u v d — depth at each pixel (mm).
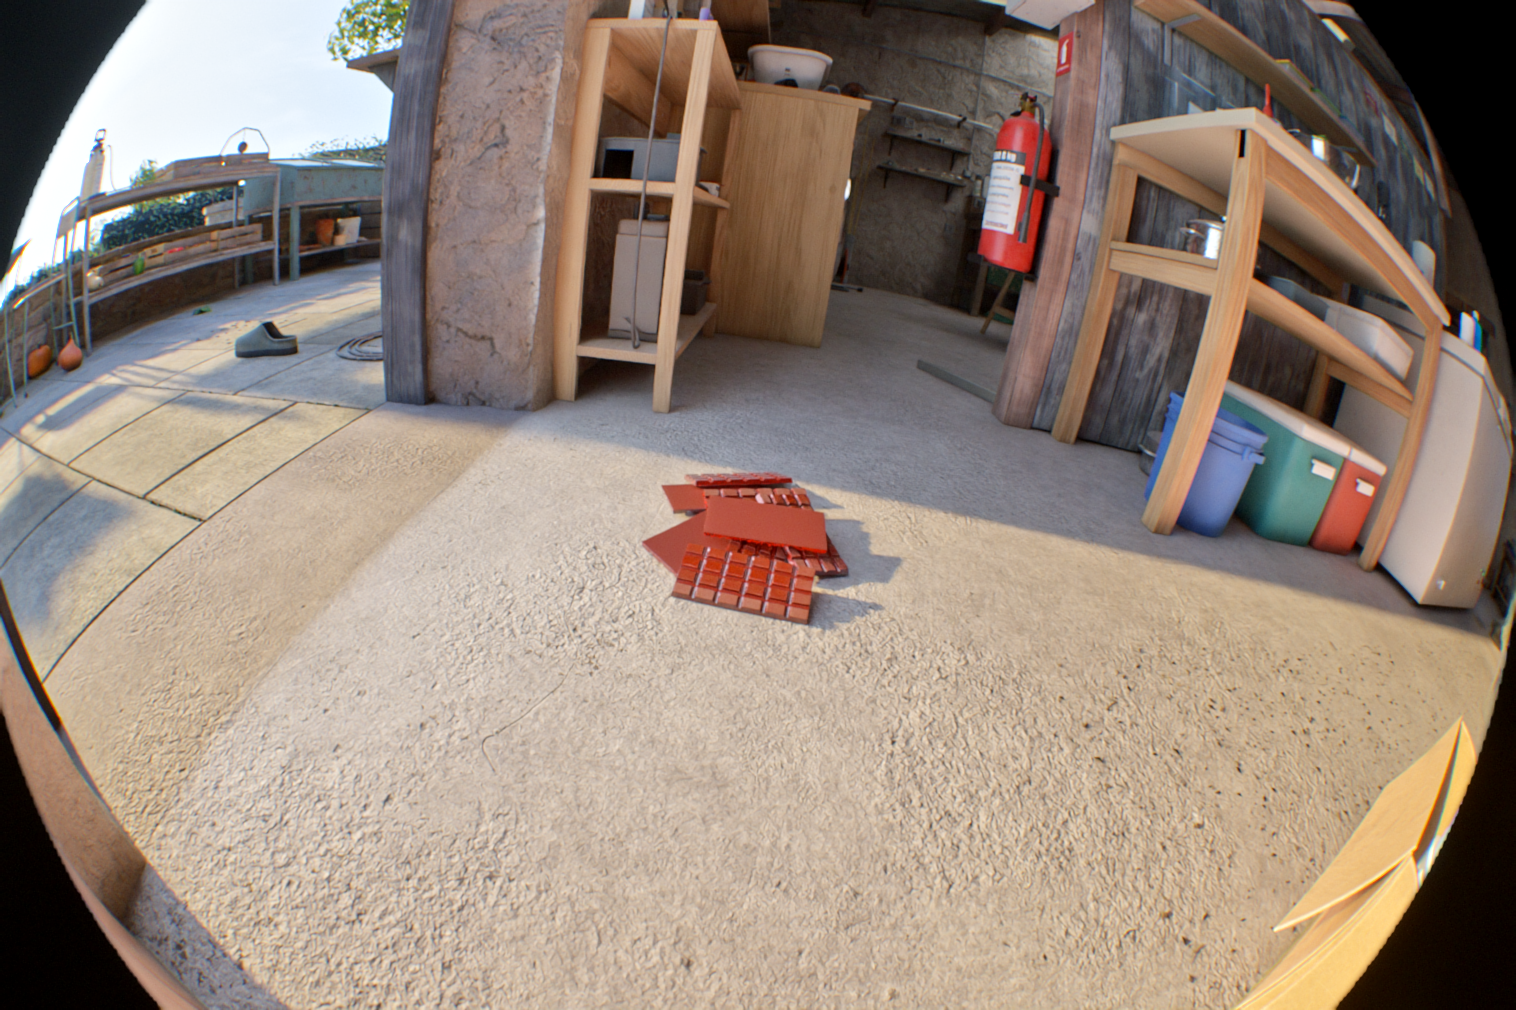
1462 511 647
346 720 398
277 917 220
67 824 91
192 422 848
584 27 826
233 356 1287
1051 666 604
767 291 1930
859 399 1482
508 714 454
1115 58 1007
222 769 300
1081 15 962
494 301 991
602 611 603
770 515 761
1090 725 517
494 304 993
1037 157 1127
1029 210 1197
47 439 625
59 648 275
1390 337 785
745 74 3359
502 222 931
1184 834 375
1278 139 584
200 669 376
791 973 288
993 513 966
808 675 560
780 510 773
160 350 1336
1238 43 766
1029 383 1443
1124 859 362
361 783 349
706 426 1144
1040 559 837
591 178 983
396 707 428
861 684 556
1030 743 494
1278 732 485
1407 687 522
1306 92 738
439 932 265
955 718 522
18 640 153
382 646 487
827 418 1298
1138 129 979
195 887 197
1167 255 962
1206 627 702
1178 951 264
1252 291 846
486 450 916
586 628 575
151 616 400
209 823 252
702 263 1897
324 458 805
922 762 469
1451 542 696
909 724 511
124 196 1184
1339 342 808
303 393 1060
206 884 206
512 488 813
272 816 289
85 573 393
